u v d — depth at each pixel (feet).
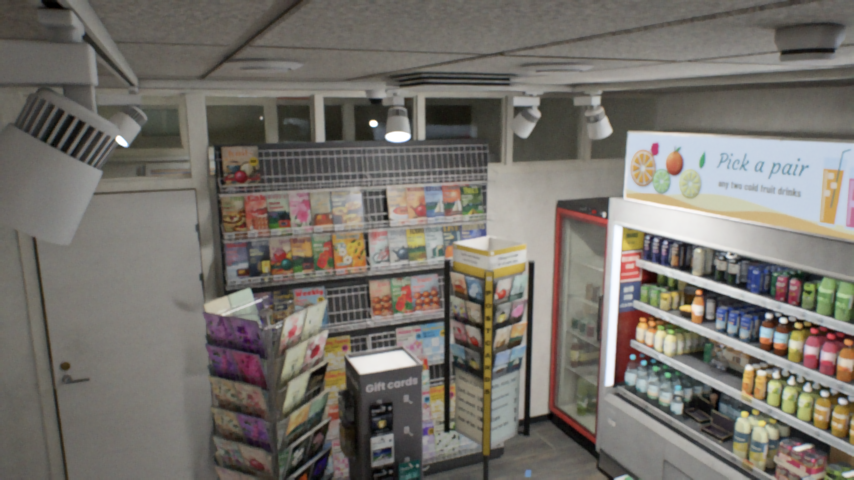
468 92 14.455
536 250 16.005
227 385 8.114
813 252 9.189
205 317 8.053
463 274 10.766
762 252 9.982
